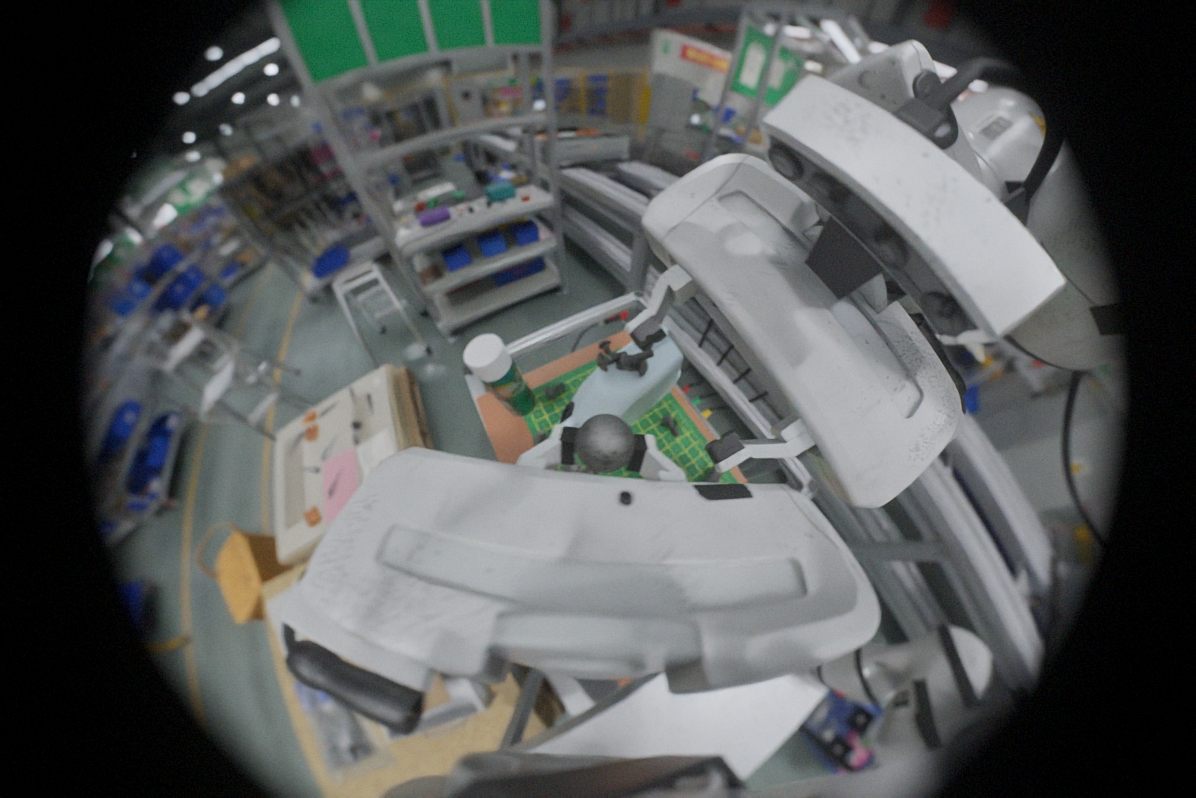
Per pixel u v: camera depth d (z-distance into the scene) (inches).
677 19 135.54
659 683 14.34
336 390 54.34
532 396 18.35
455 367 59.79
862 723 17.22
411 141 26.07
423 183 142.62
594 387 14.08
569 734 11.82
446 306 63.30
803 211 3.38
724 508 3.45
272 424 46.98
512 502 3.19
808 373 3.53
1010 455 26.59
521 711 16.53
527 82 32.70
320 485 33.48
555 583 2.38
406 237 40.76
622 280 66.97
